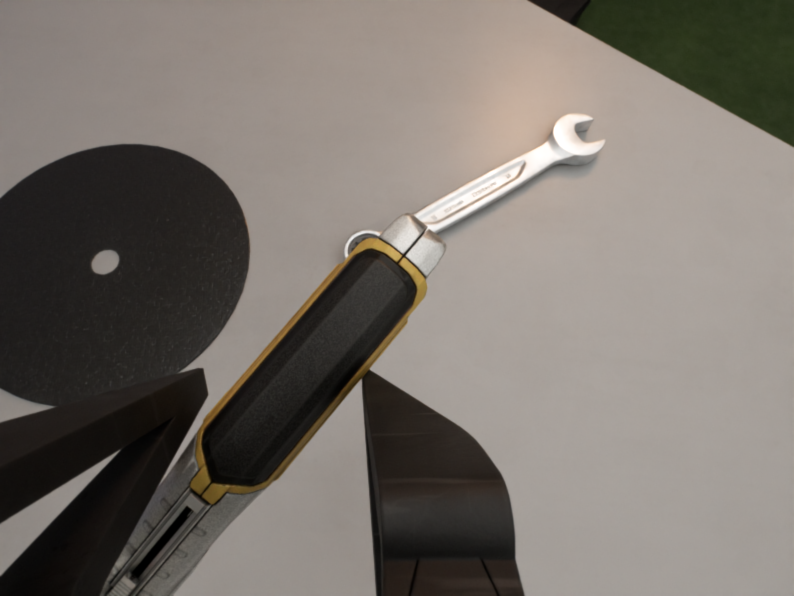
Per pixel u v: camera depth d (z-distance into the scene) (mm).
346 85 444
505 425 339
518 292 375
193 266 374
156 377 343
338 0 482
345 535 312
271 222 392
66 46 453
